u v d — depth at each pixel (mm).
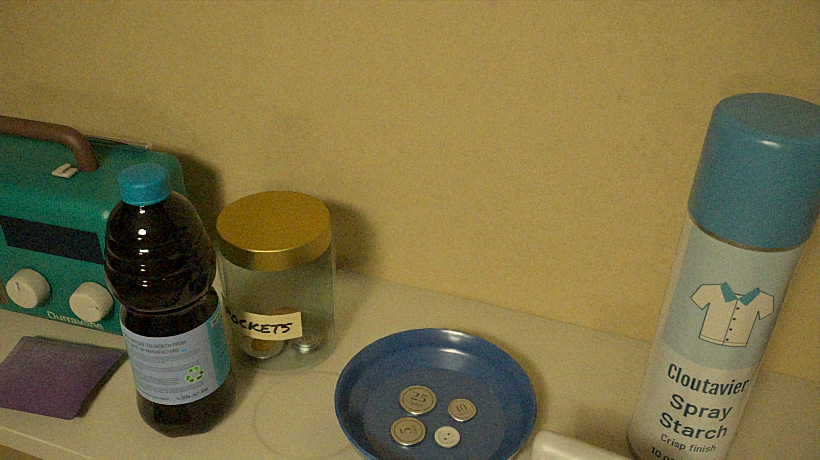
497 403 463
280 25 493
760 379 492
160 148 587
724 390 380
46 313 512
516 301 544
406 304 551
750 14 392
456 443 434
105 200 454
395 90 488
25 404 449
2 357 497
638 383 487
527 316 542
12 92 611
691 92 423
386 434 442
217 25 509
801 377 495
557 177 480
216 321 418
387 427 446
